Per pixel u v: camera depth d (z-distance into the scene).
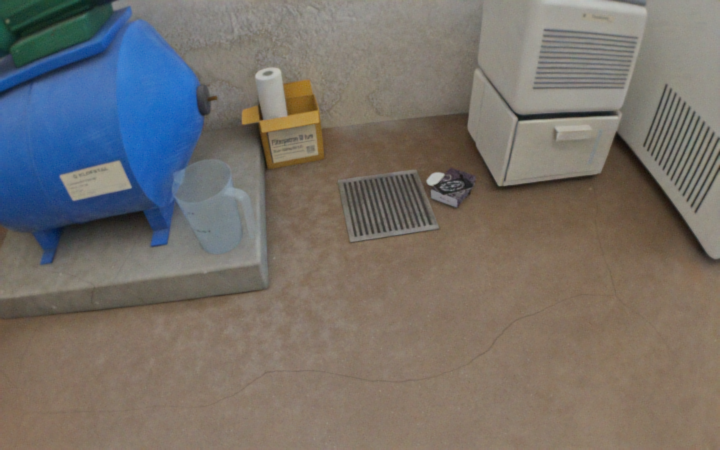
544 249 0.928
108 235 0.866
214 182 0.967
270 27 0.987
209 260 0.816
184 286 0.824
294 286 0.883
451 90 1.217
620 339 0.763
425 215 0.999
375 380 0.744
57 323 0.808
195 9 0.905
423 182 1.079
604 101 0.869
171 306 0.850
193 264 0.810
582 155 0.983
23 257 0.824
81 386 0.712
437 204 1.028
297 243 0.959
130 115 0.622
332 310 0.844
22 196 0.623
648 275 0.863
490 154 1.036
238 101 1.121
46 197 0.637
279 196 1.059
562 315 0.813
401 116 1.258
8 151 0.575
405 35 1.068
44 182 0.619
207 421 0.687
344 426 0.687
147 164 0.680
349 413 0.703
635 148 1.081
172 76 0.701
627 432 0.631
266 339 0.802
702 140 0.800
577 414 0.671
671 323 0.773
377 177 1.089
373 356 0.776
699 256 0.888
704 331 0.746
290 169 1.125
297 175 1.108
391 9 1.008
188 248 0.837
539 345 0.773
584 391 0.699
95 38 0.578
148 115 0.655
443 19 1.048
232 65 1.040
